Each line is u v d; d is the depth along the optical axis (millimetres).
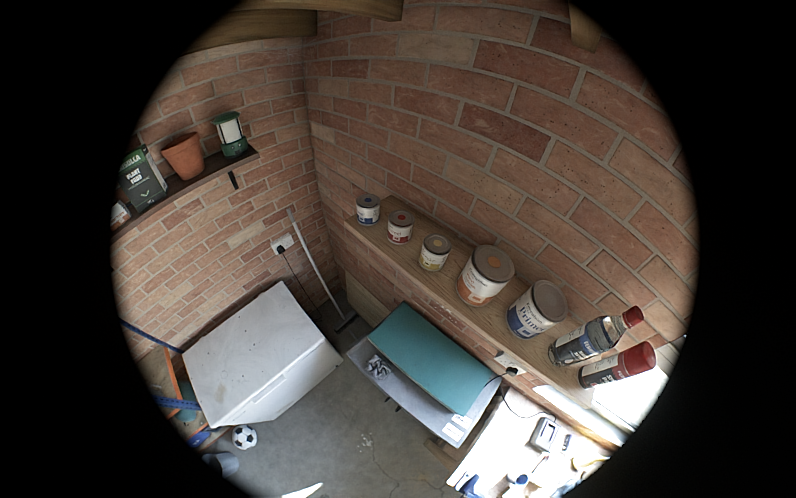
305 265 1481
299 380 1092
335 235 1399
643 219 243
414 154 576
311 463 990
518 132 353
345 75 552
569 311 473
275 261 1214
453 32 298
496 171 439
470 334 897
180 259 653
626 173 236
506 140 381
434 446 1050
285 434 1108
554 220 397
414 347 937
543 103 284
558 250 424
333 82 605
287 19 383
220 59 386
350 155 791
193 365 708
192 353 749
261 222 986
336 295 2089
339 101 645
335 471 983
